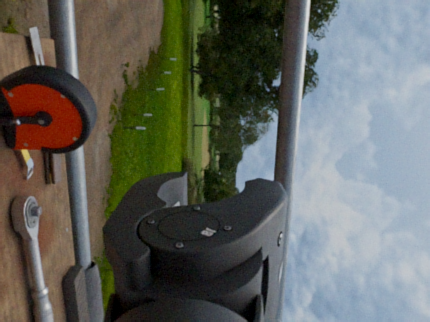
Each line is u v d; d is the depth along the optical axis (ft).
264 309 0.607
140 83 53.567
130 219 0.518
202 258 0.447
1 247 1.625
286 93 2.462
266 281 0.597
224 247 0.459
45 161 2.010
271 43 141.679
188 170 133.458
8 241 1.679
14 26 19.795
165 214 0.536
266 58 139.123
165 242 0.461
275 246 0.595
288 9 2.341
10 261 1.699
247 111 155.251
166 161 83.564
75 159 2.560
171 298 0.402
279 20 151.749
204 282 0.453
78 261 2.761
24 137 1.627
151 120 63.226
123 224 0.503
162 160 77.011
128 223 0.506
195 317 0.376
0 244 1.617
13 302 1.731
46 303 1.903
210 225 0.507
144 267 0.435
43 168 2.008
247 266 0.488
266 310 0.613
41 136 1.624
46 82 1.451
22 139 1.634
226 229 0.495
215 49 143.562
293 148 2.563
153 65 62.071
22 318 1.816
